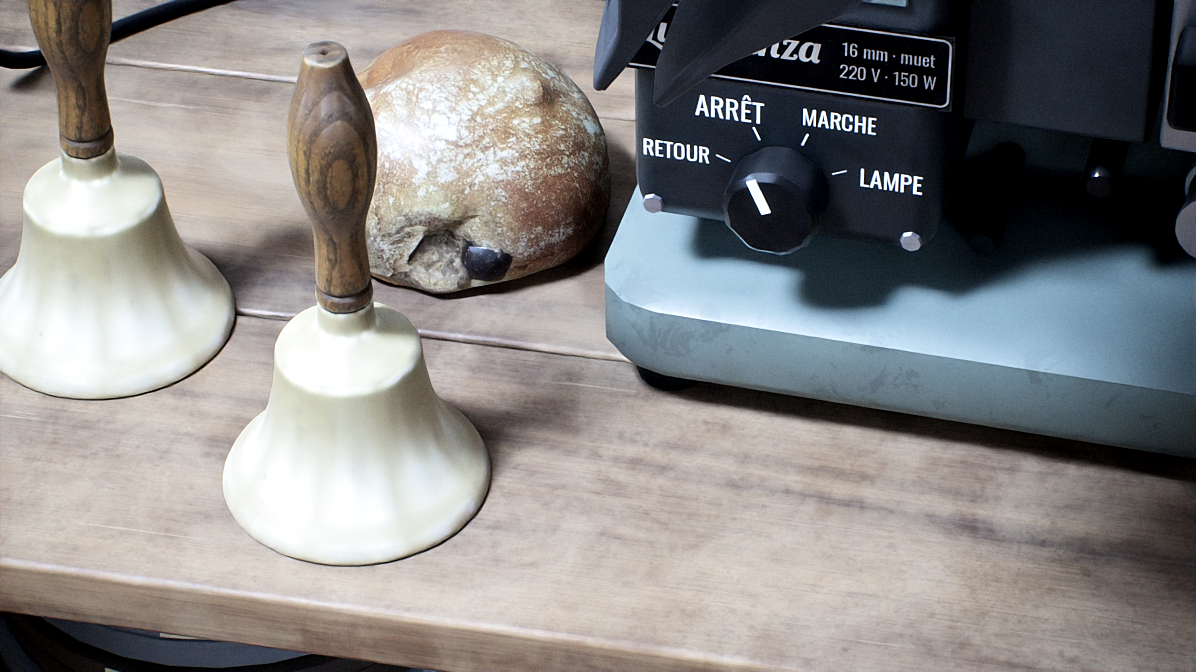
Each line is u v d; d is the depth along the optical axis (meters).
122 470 1.115
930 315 1.096
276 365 1.075
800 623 1.057
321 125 1.013
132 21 1.301
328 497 1.077
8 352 1.149
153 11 1.305
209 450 1.122
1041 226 1.130
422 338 1.165
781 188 1.058
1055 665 1.041
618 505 1.099
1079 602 1.062
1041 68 1.053
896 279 1.110
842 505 1.097
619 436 1.124
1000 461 1.112
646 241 1.127
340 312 1.061
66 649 1.350
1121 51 1.043
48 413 1.137
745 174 1.063
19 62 1.272
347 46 1.296
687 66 0.886
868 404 1.111
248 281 1.189
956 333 1.091
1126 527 1.088
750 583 1.070
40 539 1.090
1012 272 1.112
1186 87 1.013
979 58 1.057
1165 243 1.122
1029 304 1.099
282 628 1.075
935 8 1.029
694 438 1.123
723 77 1.059
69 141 1.121
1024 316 1.095
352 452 1.072
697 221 1.134
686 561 1.078
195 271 1.163
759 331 1.102
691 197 1.090
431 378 1.148
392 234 1.167
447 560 1.080
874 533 1.087
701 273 1.113
